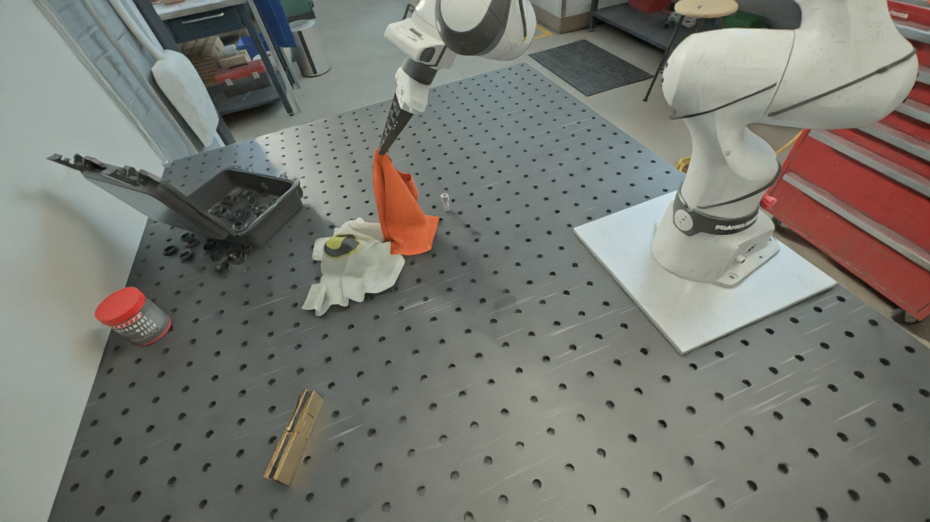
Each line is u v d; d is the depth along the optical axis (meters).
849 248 1.482
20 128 0.749
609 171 0.953
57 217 0.761
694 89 0.500
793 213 1.650
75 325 0.716
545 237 0.826
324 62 3.869
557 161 1.007
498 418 0.582
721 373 0.588
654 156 0.973
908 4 1.133
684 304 0.662
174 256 0.929
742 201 0.574
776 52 0.451
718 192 0.576
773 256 0.705
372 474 0.550
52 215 0.751
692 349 0.612
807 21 0.455
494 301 0.729
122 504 0.562
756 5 2.947
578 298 0.711
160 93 1.743
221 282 0.850
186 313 0.800
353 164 1.114
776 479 0.490
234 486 0.561
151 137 1.178
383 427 0.593
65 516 0.560
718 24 3.120
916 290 1.320
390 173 0.759
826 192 1.500
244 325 0.771
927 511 0.452
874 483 0.476
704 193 0.593
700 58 0.486
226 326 0.764
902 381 0.551
